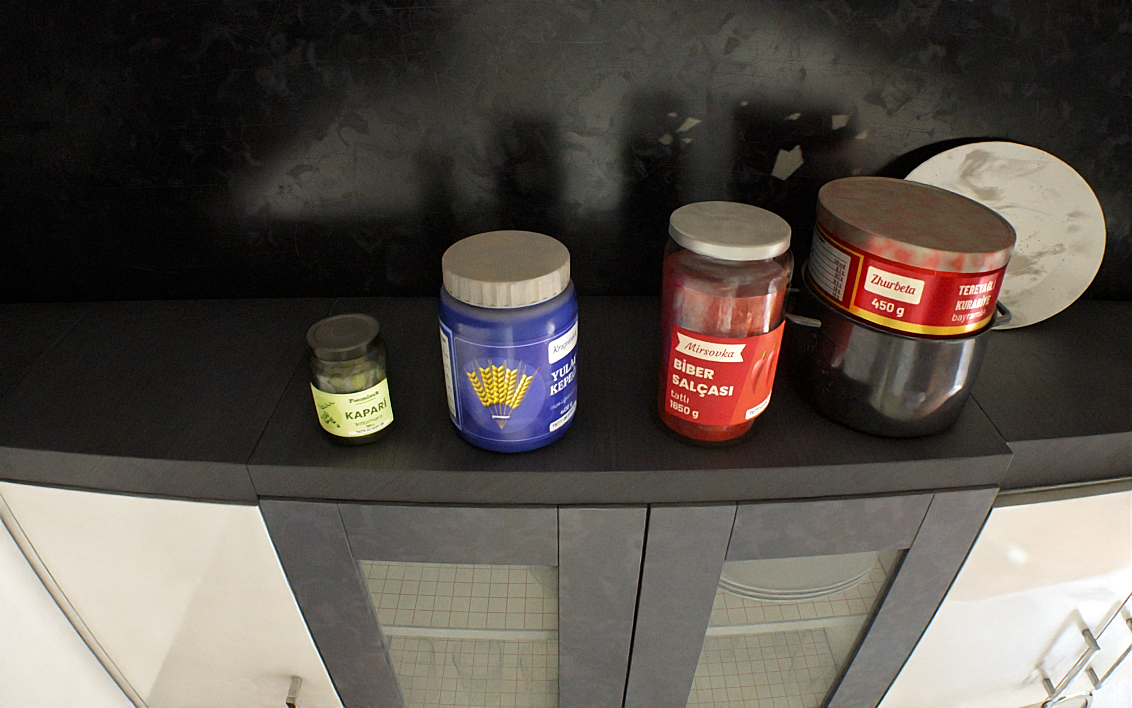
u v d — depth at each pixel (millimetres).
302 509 609
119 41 686
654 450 606
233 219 808
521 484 591
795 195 788
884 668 762
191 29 684
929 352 550
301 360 737
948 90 711
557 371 575
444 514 607
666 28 692
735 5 676
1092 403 638
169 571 671
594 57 710
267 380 702
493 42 702
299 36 695
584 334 779
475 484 592
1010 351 735
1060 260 778
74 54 690
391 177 782
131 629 744
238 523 623
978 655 763
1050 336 763
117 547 656
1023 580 680
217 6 672
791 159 765
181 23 680
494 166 775
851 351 585
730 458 594
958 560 652
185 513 619
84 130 741
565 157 769
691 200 794
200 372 715
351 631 711
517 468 588
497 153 767
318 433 627
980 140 740
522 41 702
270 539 635
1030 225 771
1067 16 651
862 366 582
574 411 628
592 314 818
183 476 598
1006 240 533
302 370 719
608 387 690
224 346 762
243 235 820
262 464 588
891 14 671
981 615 712
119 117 734
